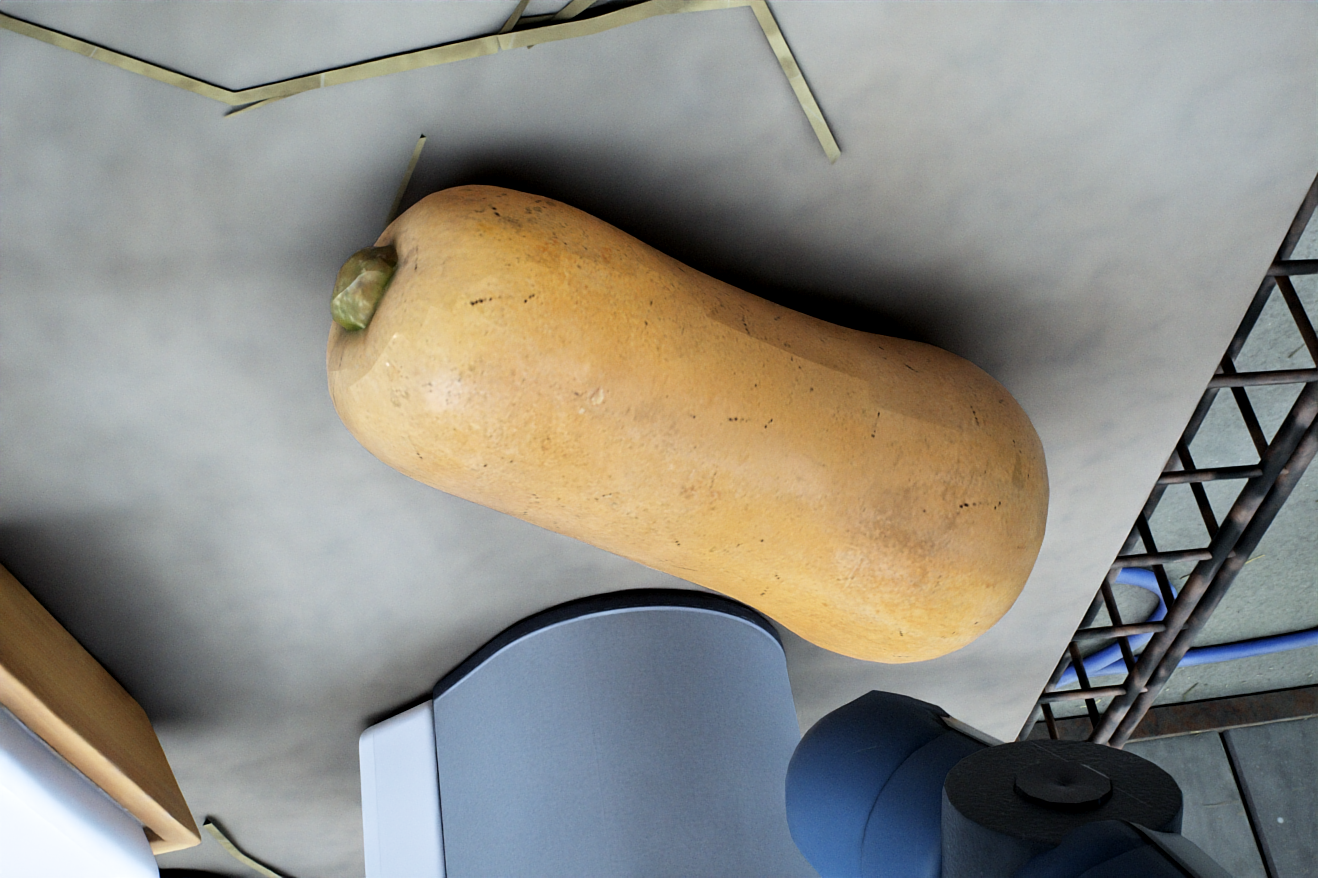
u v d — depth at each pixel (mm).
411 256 241
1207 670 2323
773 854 342
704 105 257
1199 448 1842
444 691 387
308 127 249
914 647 287
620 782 343
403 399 239
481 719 372
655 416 250
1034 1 249
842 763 138
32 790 306
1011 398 292
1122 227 294
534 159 261
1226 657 2247
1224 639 2250
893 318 306
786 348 266
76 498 316
